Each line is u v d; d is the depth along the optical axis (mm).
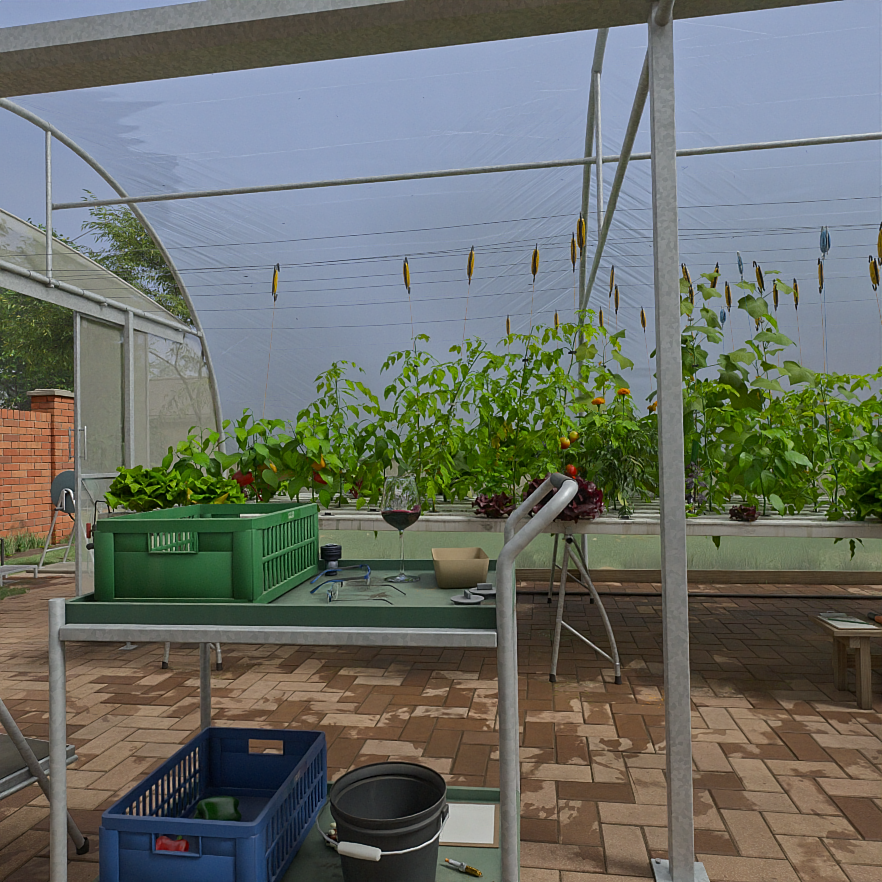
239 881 1143
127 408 4308
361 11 1595
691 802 1501
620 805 1849
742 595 4459
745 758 2127
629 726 2388
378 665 3145
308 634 1056
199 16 1651
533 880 1528
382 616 1068
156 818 1170
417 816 1130
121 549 1178
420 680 2923
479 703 2635
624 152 2185
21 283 3469
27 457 7848
